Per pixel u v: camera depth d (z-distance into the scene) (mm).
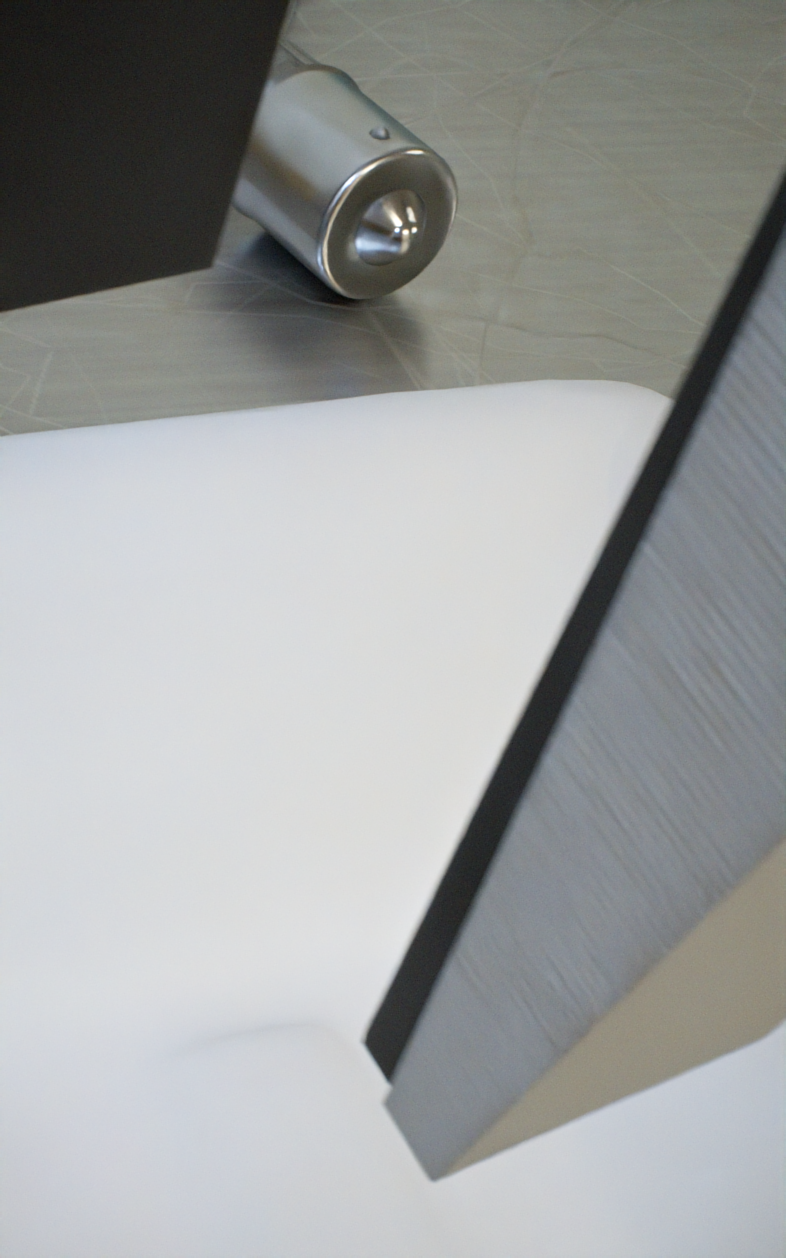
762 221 52
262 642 149
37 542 143
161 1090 146
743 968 66
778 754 54
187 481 146
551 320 255
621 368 250
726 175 281
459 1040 68
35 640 144
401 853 156
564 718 60
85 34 80
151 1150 144
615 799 59
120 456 145
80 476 144
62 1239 139
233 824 151
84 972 149
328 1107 144
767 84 298
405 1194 141
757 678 54
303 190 244
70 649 145
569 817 61
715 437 53
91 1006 150
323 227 243
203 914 152
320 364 244
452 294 256
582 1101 72
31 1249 138
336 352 246
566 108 288
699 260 267
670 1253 141
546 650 156
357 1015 153
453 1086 69
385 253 246
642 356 253
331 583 150
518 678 156
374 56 291
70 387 236
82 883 148
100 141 84
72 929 149
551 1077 66
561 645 61
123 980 150
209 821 151
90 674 146
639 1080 73
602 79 294
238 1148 142
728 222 274
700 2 312
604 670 58
